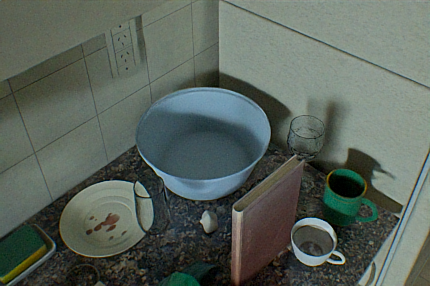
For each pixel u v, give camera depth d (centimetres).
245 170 94.4
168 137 114.0
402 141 95.7
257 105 109.6
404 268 114.3
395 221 99.1
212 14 117.1
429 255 183.2
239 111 113.6
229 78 123.1
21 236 89.6
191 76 121.3
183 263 90.4
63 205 100.3
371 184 107.6
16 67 44.0
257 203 73.4
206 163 110.1
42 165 94.5
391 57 87.7
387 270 119.6
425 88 86.4
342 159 109.9
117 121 106.4
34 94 85.6
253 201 72.3
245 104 112.0
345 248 93.7
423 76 85.2
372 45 89.2
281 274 89.0
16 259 85.9
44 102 88.2
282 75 109.4
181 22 109.1
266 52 109.1
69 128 95.9
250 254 81.4
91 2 47.5
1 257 86.1
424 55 83.1
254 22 106.9
